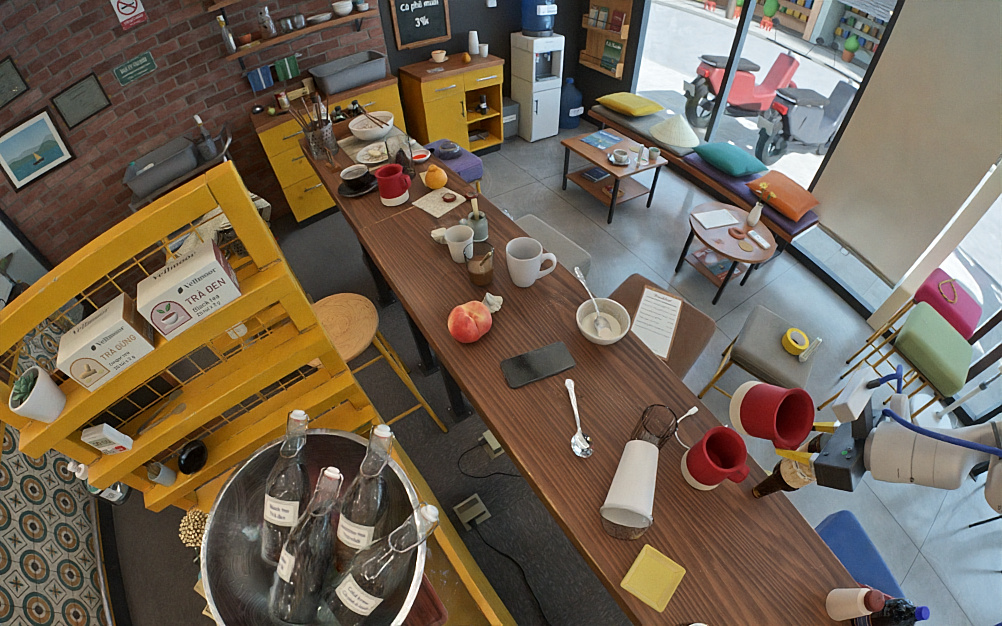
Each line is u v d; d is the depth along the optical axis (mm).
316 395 795
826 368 2083
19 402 367
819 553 623
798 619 565
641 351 863
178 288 438
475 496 1744
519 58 2779
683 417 775
